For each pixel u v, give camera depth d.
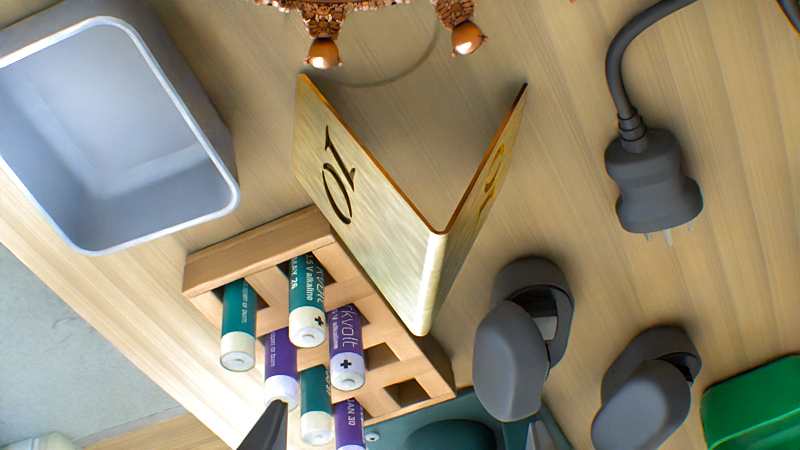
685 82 0.366
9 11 0.319
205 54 0.341
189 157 0.367
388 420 0.507
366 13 0.334
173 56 0.322
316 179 0.363
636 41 0.351
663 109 0.375
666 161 0.368
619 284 0.450
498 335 0.398
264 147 0.374
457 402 0.498
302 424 0.424
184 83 0.323
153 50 0.301
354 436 0.452
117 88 0.343
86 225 0.364
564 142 0.384
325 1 0.322
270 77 0.350
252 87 0.353
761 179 0.408
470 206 0.322
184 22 0.330
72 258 0.409
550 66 0.357
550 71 0.358
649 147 0.369
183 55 0.340
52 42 0.290
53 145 0.353
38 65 0.332
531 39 0.347
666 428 0.444
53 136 0.353
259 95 0.356
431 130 0.375
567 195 0.405
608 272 0.443
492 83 0.360
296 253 0.386
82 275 0.418
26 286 1.709
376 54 0.347
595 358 0.491
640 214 0.388
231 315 0.388
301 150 0.367
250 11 0.330
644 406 0.446
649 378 0.443
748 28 0.349
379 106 0.364
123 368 1.902
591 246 0.429
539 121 0.375
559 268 0.438
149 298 0.432
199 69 0.345
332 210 0.358
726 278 0.454
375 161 0.316
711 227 0.427
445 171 0.390
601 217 0.417
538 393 0.416
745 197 0.415
